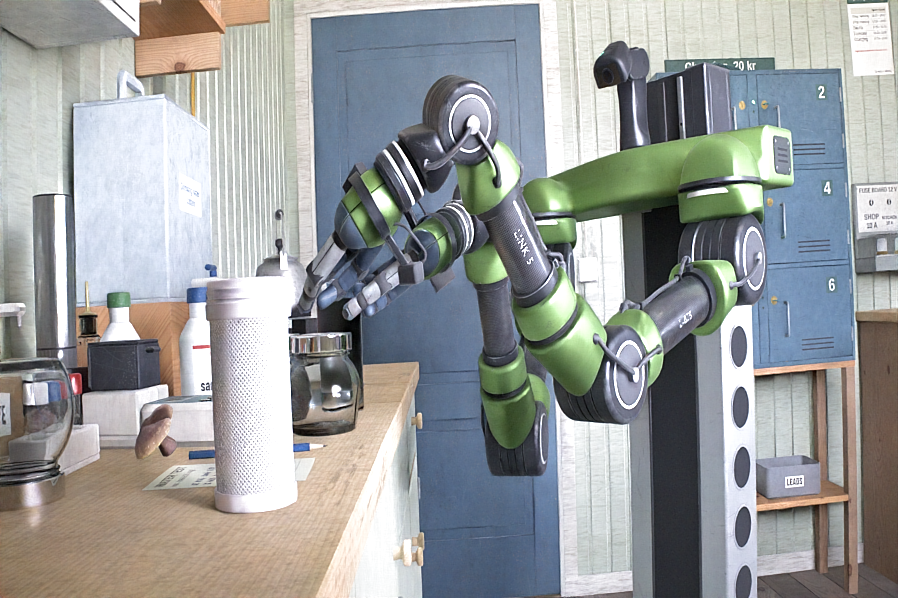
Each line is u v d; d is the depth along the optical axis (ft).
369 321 10.388
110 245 3.967
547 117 10.399
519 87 10.407
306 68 10.400
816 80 9.326
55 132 3.892
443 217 3.332
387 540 3.202
